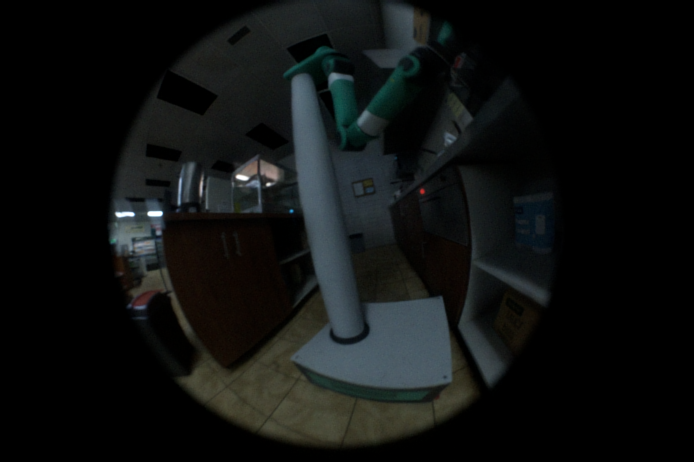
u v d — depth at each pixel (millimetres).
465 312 328
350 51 826
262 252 884
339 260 386
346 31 427
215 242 535
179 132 903
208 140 1742
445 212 534
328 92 1782
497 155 219
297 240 1715
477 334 196
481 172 312
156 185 1367
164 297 227
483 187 315
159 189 1626
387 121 288
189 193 514
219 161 2715
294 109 413
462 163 343
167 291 811
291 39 464
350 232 3526
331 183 403
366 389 163
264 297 769
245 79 893
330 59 318
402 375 155
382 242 3326
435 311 376
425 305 447
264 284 813
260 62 700
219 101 1015
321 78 477
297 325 875
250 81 984
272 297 840
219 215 573
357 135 372
